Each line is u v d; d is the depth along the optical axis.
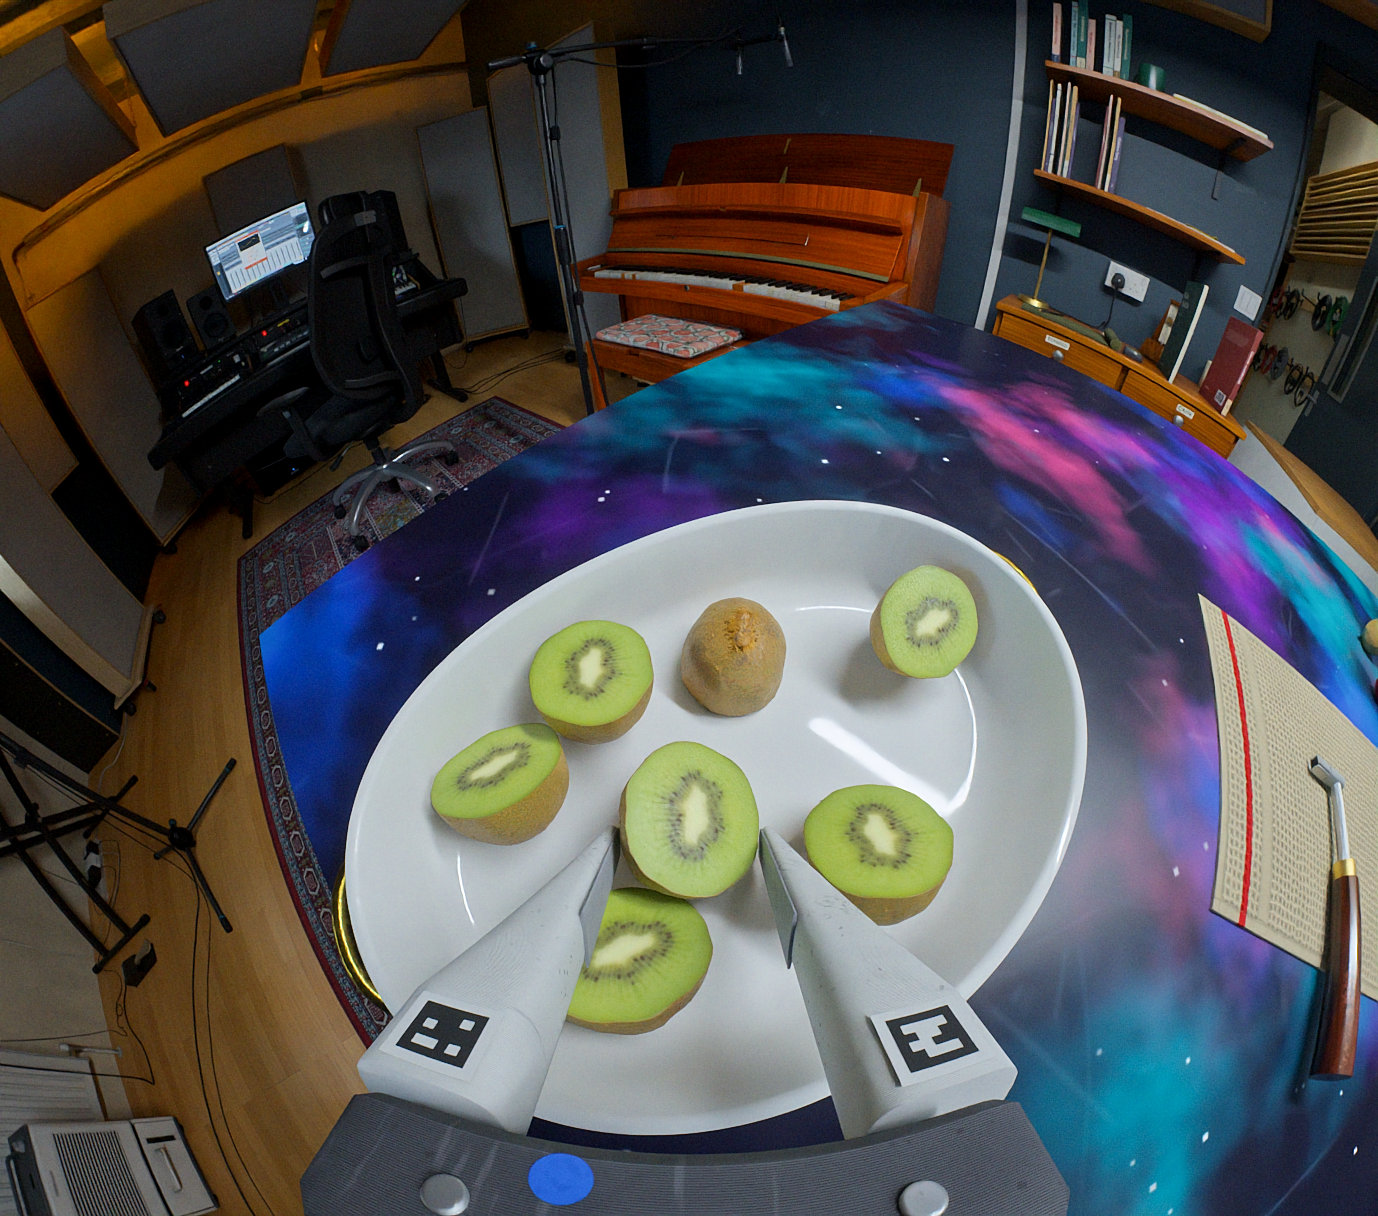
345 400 1.378
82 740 0.688
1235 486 0.373
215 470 1.449
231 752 0.922
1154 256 0.619
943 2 0.453
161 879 0.572
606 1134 0.089
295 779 0.197
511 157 2.029
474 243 2.576
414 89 1.602
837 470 0.370
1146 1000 0.077
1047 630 0.160
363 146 1.685
